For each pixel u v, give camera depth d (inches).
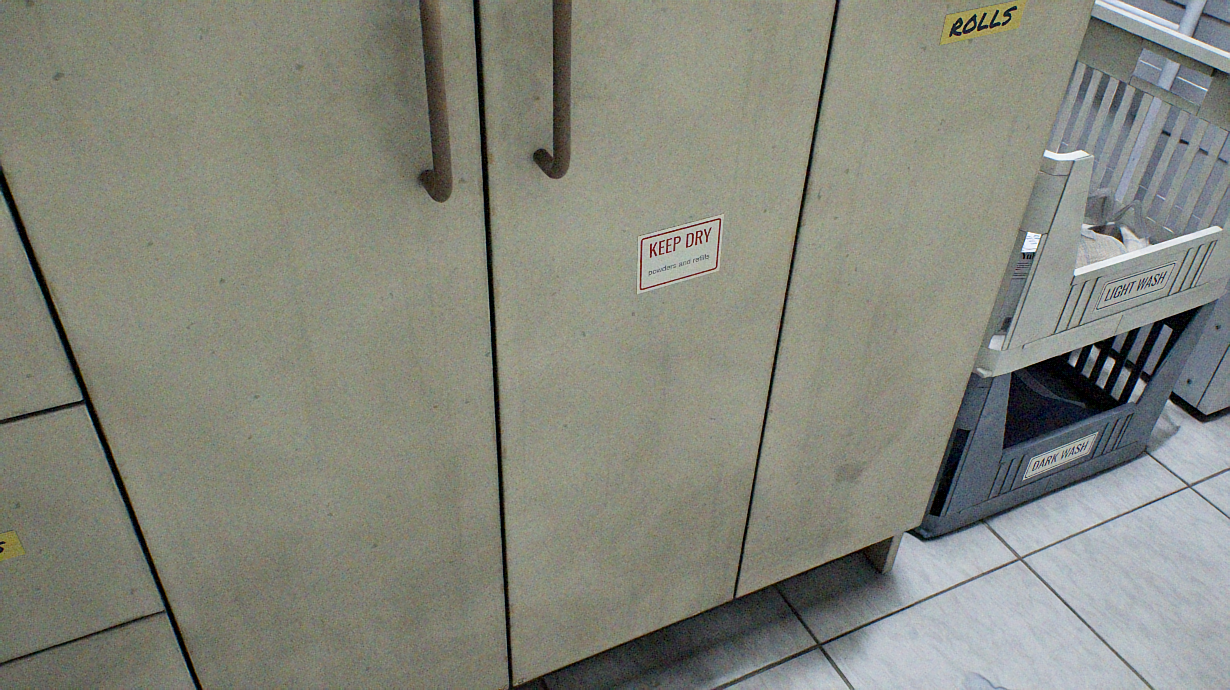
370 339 25.34
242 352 23.89
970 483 47.26
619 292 28.23
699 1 23.93
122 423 23.56
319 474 27.17
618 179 25.92
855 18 26.34
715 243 28.78
